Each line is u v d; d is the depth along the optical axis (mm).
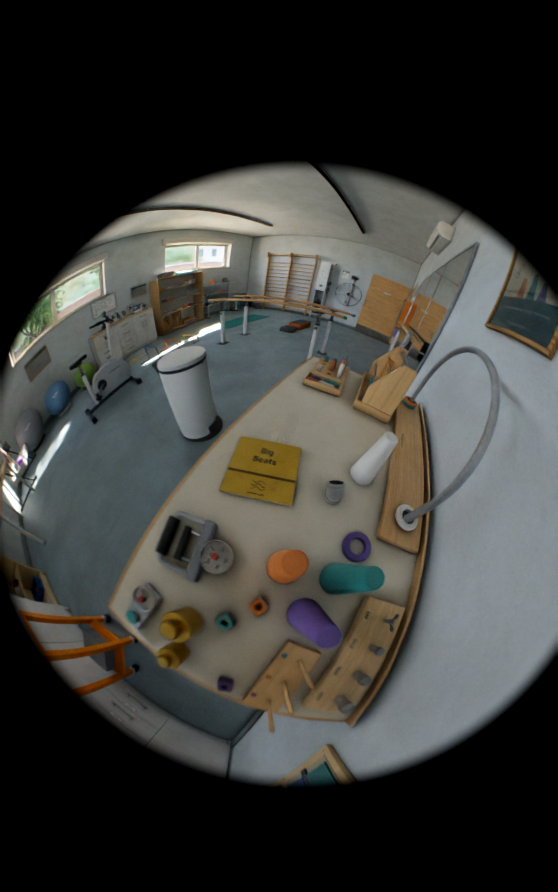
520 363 155
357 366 2646
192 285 2514
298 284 3760
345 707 131
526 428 165
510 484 199
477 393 365
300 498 426
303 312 4596
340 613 302
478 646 96
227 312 4111
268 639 255
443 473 475
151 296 1814
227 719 319
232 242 2015
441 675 110
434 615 244
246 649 235
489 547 205
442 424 567
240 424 516
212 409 1289
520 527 145
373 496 462
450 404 534
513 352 171
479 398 353
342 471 487
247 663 217
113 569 705
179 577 284
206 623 248
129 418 1370
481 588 174
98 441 1153
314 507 420
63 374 971
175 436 1350
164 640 198
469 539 270
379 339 4314
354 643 247
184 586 278
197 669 181
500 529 194
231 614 268
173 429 1385
